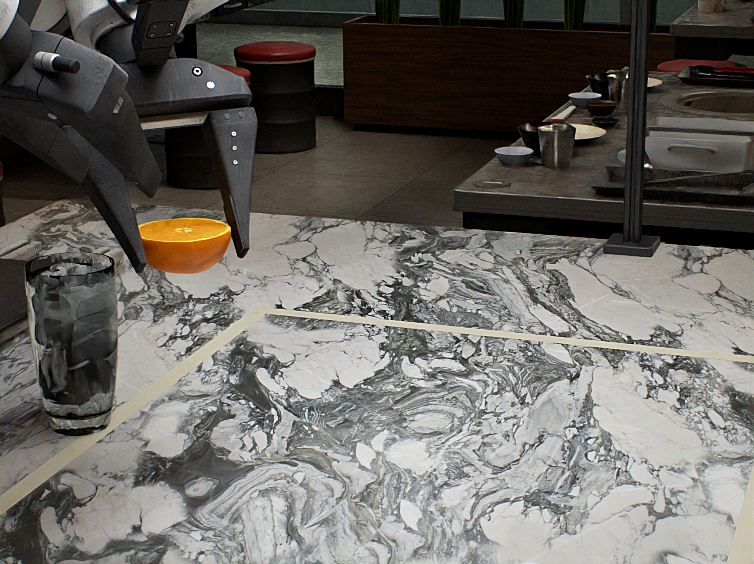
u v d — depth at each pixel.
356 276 1.863
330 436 1.388
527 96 7.053
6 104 0.977
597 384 1.507
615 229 3.124
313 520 1.224
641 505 1.244
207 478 1.303
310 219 2.125
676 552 1.165
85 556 1.168
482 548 1.175
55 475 1.312
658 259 1.921
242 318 1.712
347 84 7.319
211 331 1.671
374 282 1.839
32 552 1.176
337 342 1.633
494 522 1.217
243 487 1.285
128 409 1.455
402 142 7.128
